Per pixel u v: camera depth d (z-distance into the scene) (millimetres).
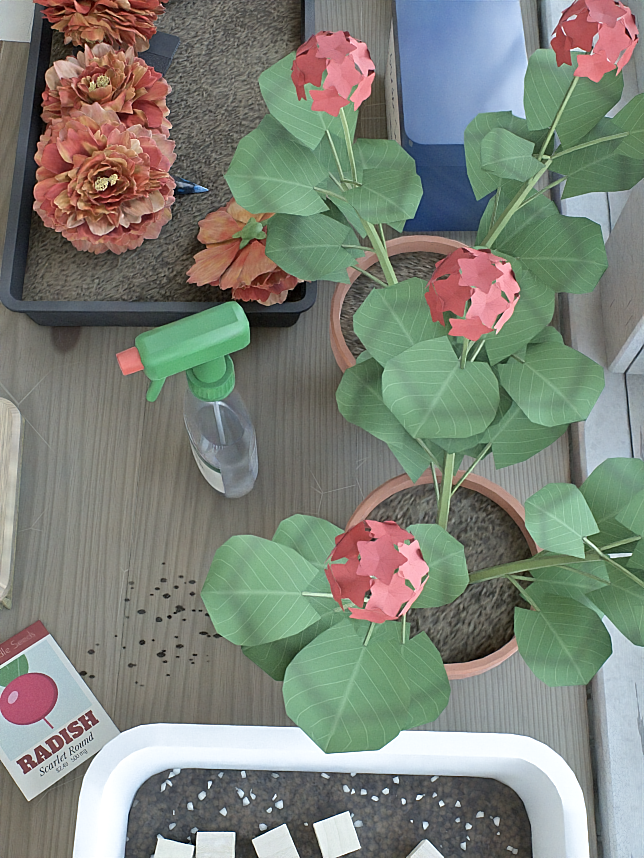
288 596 562
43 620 830
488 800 712
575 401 604
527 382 613
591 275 734
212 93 986
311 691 553
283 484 879
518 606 724
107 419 898
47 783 765
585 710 812
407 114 865
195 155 959
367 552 473
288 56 706
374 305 648
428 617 718
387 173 687
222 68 1000
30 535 856
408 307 648
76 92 925
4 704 787
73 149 872
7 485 830
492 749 669
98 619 831
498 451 689
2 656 806
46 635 822
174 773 715
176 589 842
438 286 535
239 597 555
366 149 775
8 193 986
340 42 589
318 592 571
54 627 828
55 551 852
